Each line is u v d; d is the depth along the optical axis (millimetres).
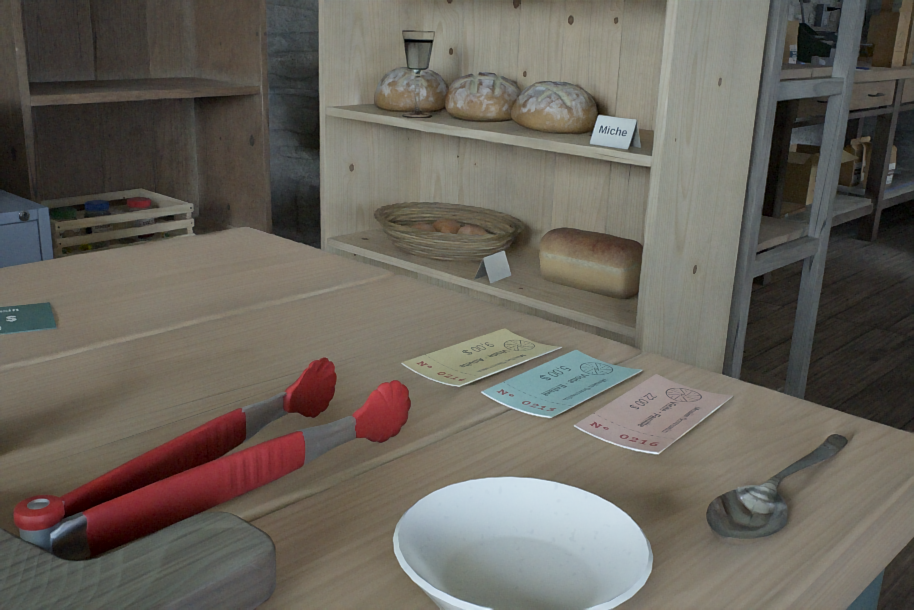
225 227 2629
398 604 324
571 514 358
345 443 441
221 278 690
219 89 2344
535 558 344
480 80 2159
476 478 412
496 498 364
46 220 1856
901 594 1913
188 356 540
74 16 2365
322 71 2344
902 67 4761
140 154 2581
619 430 461
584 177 2272
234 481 374
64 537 323
